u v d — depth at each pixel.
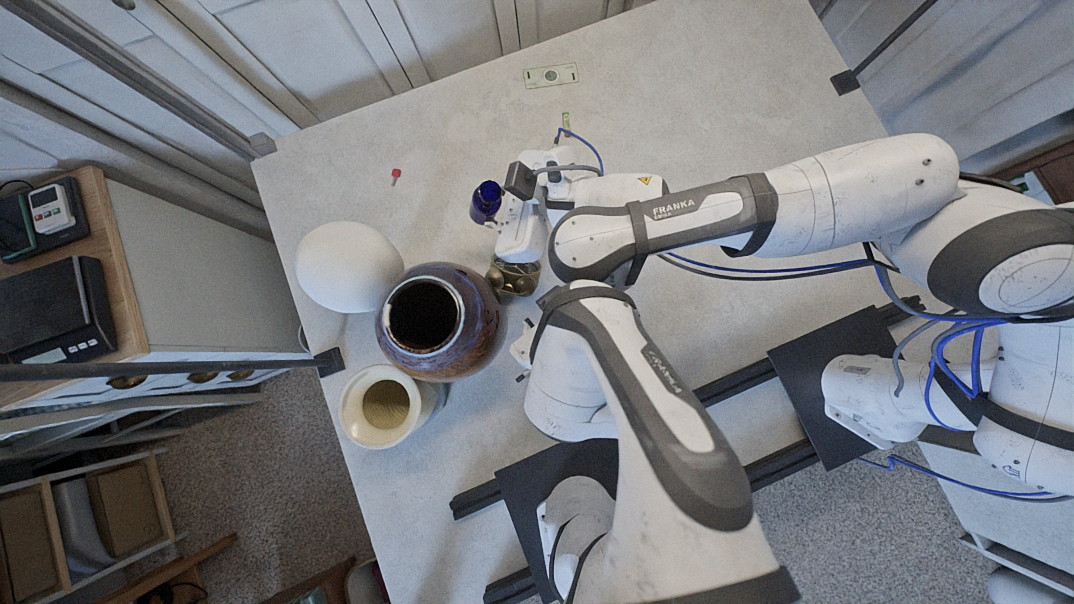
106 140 0.825
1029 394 0.401
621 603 0.170
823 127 0.896
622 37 0.929
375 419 0.670
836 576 1.395
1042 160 0.951
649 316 0.823
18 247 0.774
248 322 1.099
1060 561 1.083
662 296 0.830
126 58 0.605
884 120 1.410
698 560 0.158
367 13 0.814
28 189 0.818
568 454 0.734
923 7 0.707
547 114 0.896
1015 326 0.384
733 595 0.147
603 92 0.906
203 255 1.039
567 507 0.628
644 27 0.934
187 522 1.404
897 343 0.819
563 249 0.388
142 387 0.980
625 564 0.176
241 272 1.154
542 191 0.527
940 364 0.471
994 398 0.439
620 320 0.291
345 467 1.435
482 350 0.561
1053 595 1.229
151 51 0.721
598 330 0.273
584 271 0.386
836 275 0.841
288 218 0.851
